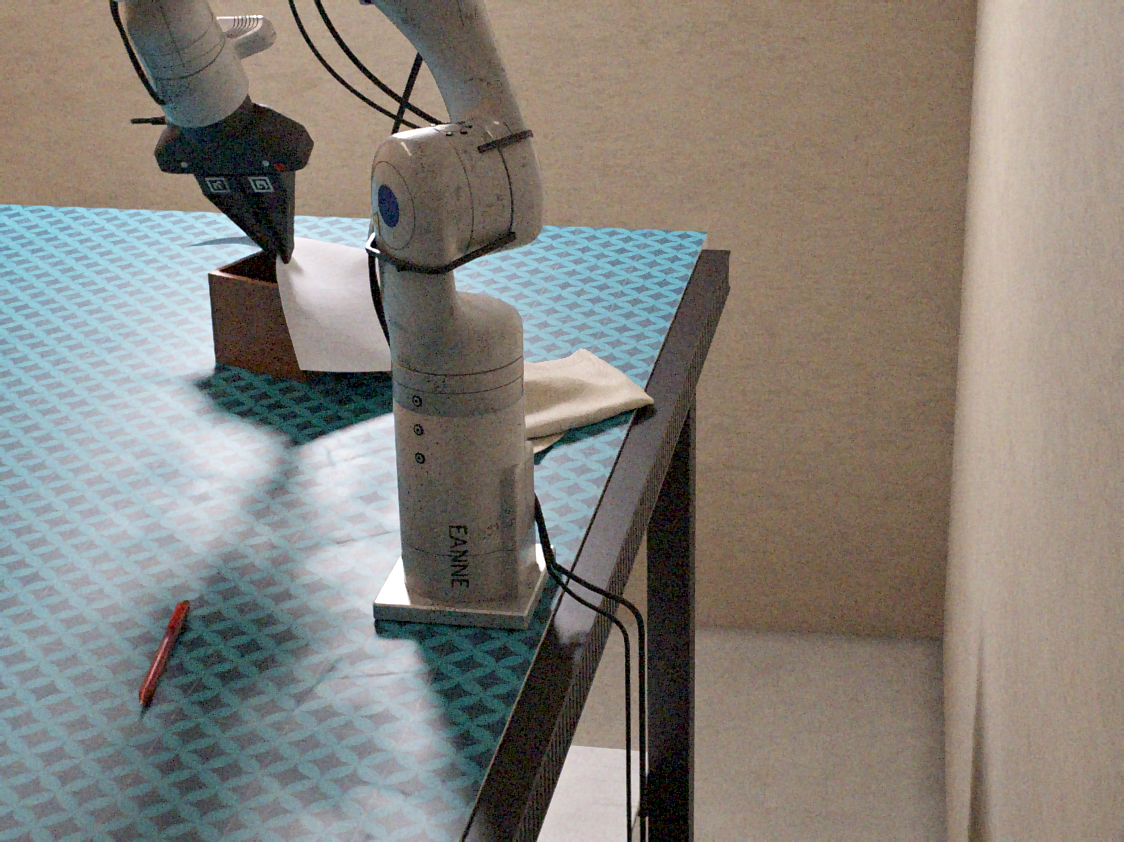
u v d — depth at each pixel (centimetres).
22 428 187.9
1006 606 175.8
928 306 313.2
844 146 306.0
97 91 319.4
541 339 205.5
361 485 175.6
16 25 317.4
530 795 133.5
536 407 186.5
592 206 314.9
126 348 205.4
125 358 203.0
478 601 153.5
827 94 303.5
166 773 136.0
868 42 299.9
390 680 146.3
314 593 158.2
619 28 304.3
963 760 243.5
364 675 147.0
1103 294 107.3
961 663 259.6
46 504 173.4
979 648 217.4
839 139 305.7
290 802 132.7
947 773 290.7
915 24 298.0
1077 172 125.1
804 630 336.2
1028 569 152.1
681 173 311.0
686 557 243.7
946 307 312.8
